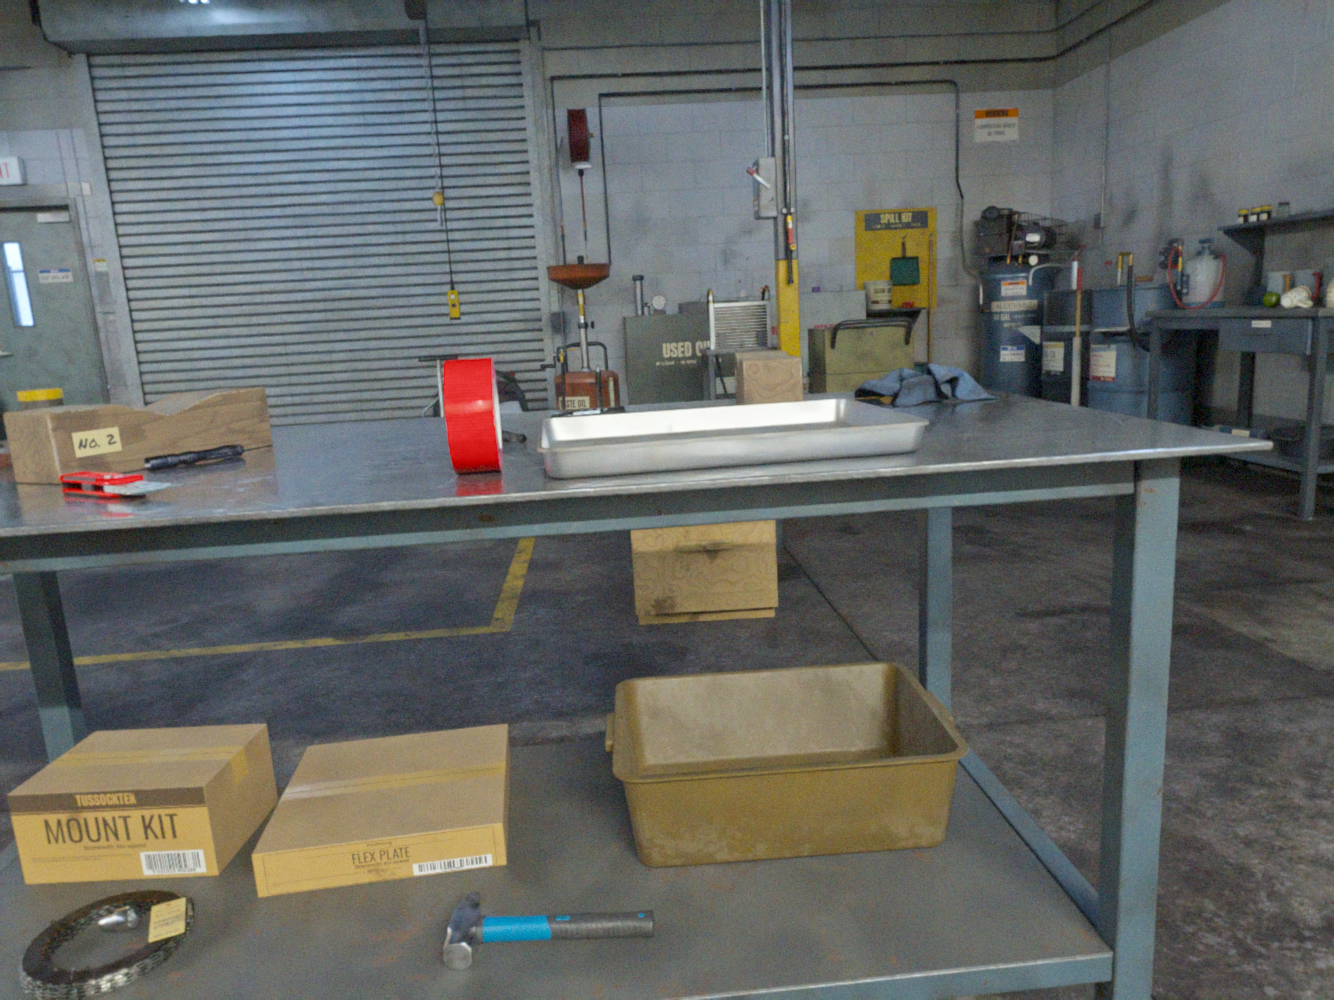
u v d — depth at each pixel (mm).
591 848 1452
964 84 7081
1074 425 1174
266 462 1246
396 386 7132
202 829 1419
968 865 1356
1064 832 1815
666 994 1132
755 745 1709
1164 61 5773
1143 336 5325
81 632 3428
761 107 6997
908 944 1196
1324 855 1697
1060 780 2009
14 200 6710
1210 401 5561
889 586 3443
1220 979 1409
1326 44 4516
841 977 1144
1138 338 5220
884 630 2985
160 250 6809
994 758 2120
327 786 1549
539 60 6806
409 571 4032
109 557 970
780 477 943
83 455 1168
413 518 987
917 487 1024
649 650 2923
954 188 7226
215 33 6242
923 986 1150
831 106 7036
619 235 7097
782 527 3735
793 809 1368
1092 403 5670
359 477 1075
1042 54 7083
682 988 1141
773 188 4434
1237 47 5126
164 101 6619
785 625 3084
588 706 2527
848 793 1365
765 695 1701
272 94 6678
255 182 6770
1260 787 1937
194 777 1433
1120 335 5400
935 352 7467
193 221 6801
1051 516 4382
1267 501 4442
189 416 1302
